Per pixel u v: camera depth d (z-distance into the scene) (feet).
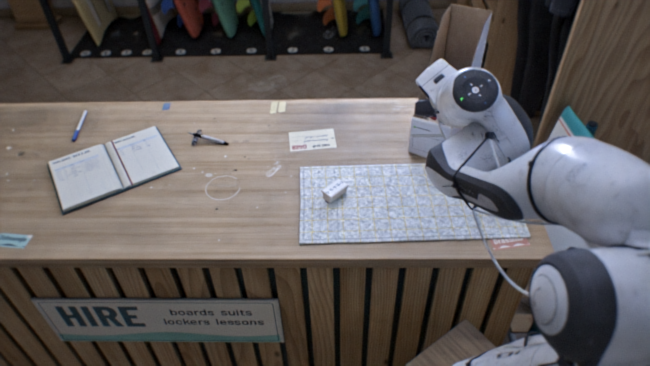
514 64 9.058
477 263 3.759
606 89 6.166
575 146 1.978
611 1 5.422
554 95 6.242
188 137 4.865
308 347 4.940
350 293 4.199
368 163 4.514
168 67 11.579
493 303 4.284
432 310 4.341
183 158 4.645
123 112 5.195
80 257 3.855
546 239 3.834
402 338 4.667
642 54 5.836
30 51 12.322
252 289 4.194
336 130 4.869
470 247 3.803
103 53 12.078
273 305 4.299
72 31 13.002
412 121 4.356
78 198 4.246
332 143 4.729
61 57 12.064
